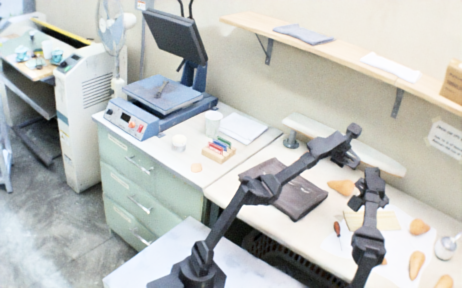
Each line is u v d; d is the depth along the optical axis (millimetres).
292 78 1776
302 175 1606
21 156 2965
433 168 1421
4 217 2357
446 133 1332
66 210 2507
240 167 1624
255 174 1543
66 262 2124
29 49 2535
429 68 1301
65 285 1978
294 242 1273
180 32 1711
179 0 1780
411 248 1241
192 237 1471
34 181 2721
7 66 2952
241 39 1892
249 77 1946
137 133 1734
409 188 1533
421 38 1282
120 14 1981
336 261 1197
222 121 1901
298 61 1720
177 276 1289
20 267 2027
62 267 2089
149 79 2007
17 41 2684
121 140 1821
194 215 1640
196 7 2008
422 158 1446
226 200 1441
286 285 1290
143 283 1258
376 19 1388
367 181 1122
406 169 1518
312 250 1240
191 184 1535
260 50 1840
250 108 2015
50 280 1989
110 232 2363
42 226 2346
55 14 3058
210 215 1575
